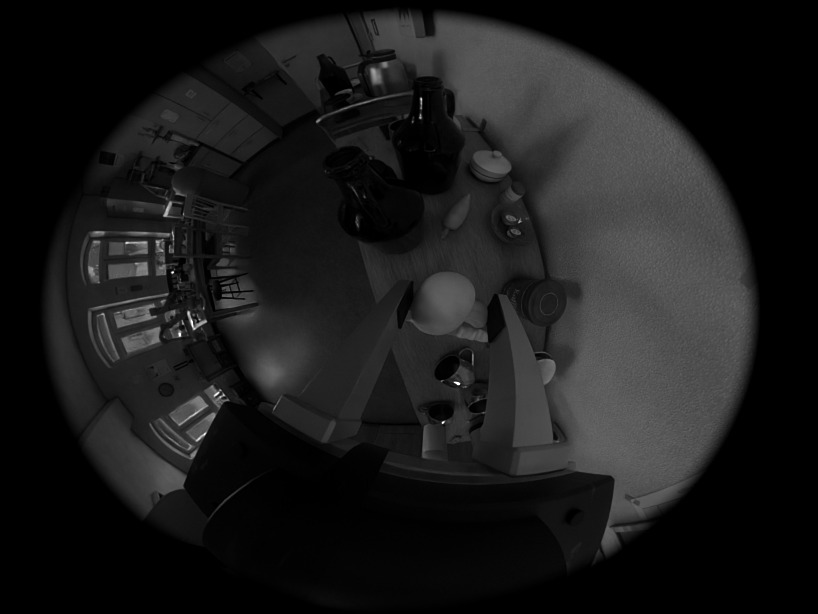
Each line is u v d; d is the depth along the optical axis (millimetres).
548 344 349
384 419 1778
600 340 159
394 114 204
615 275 111
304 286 1366
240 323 1727
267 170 994
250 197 1139
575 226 159
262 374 1994
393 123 155
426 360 413
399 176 282
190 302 634
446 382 328
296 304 1437
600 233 112
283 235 1247
